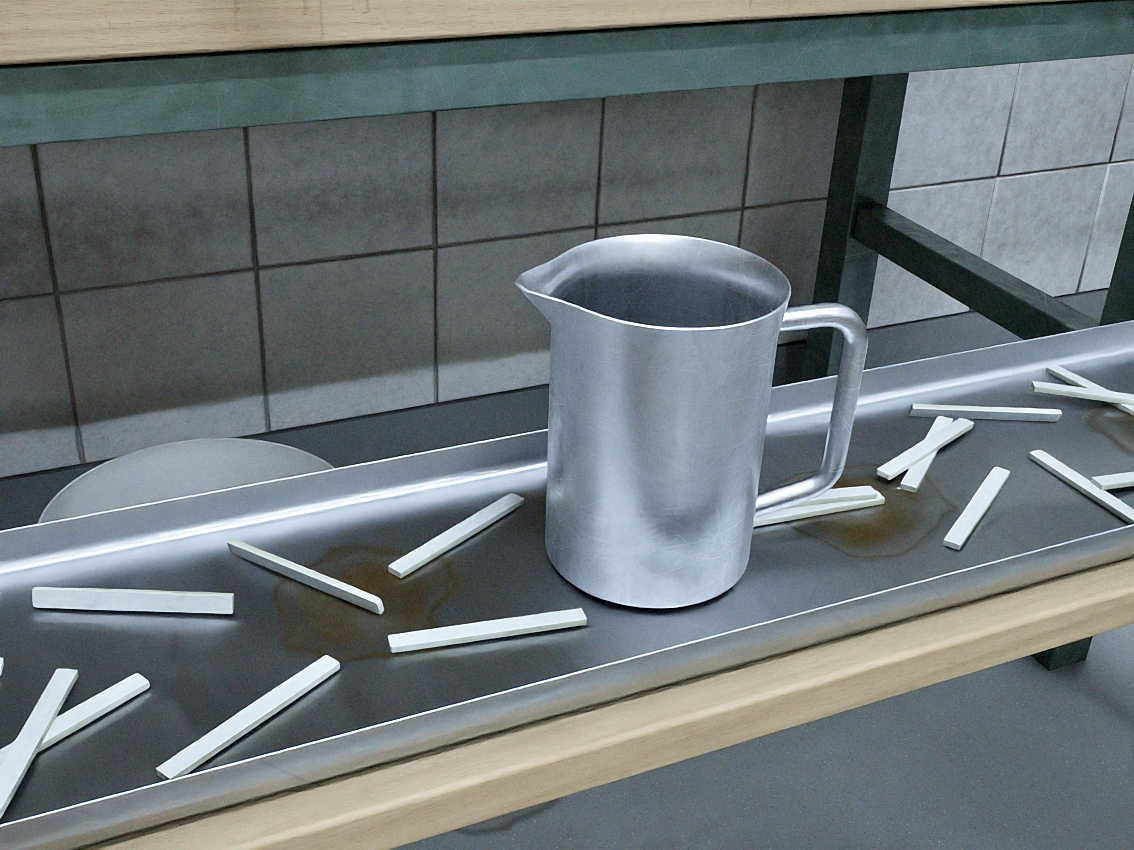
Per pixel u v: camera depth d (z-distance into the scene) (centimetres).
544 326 121.0
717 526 59.2
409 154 107.7
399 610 60.2
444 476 69.6
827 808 91.9
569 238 117.8
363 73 60.3
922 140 129.5
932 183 132.7
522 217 114.8
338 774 50.8
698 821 90.3
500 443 70.2
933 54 73.3
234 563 62.8
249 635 58.1
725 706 55.9
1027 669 106.2
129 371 106.2
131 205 100.2
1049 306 101.6
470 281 115.6
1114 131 139.9
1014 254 142.1
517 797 52.9
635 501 57.8
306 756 49.6
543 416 125.3
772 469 72.6
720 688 56.8
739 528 60.5
